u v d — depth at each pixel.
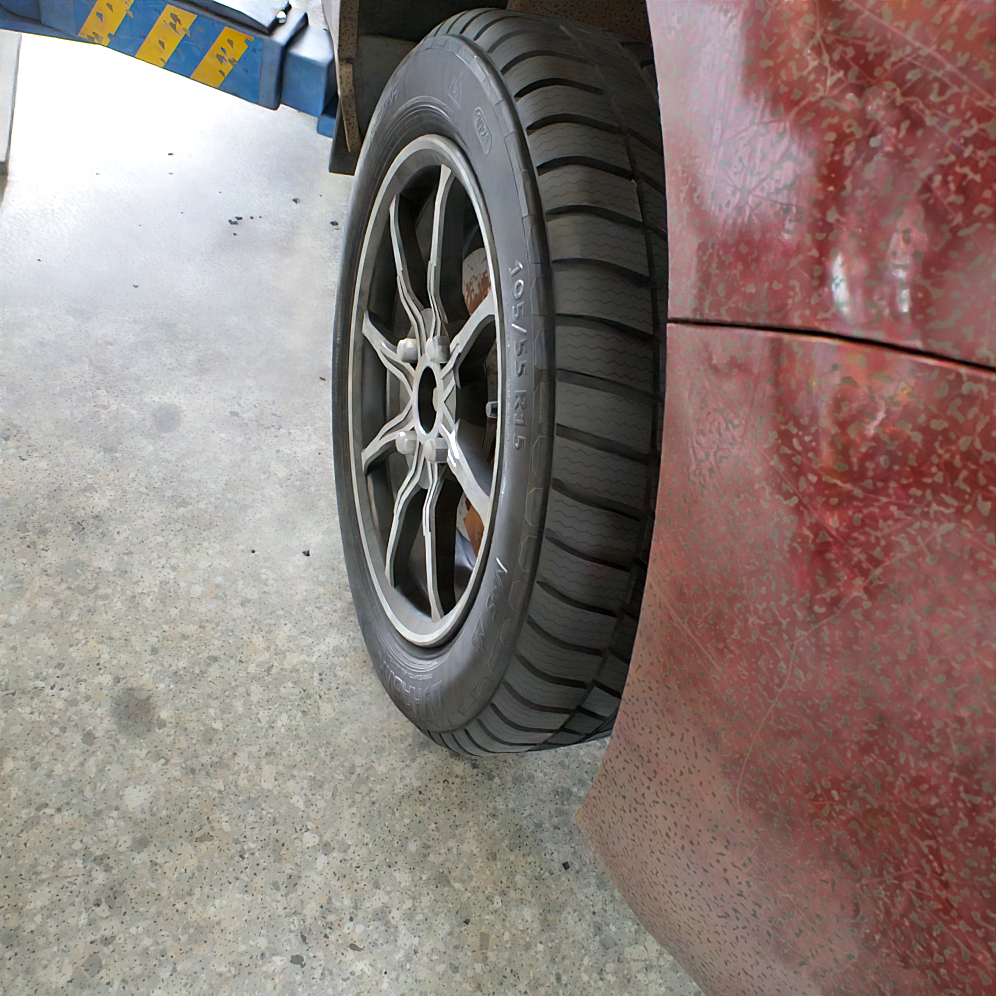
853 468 0.255
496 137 0.493
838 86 0.243
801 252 0.257
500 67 0.511
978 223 0.220
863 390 0.249
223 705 0.814
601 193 0.453
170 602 0.860
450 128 0.583
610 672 0.524
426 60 0.602
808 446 0.265
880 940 0.294
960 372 0.230
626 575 0.478
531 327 0.458
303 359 1.129
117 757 0.755
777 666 0.293
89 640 0.810
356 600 0.842
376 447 0.813
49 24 1.017
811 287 0.256
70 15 1.006
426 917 0.756
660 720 0.357
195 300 1.131
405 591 0.774
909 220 0.233
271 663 0.855
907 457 0.244
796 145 0.253
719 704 0.320
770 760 0.308
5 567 0.828
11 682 0.765
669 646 0.339
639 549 0.476
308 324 1.173
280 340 1.136
